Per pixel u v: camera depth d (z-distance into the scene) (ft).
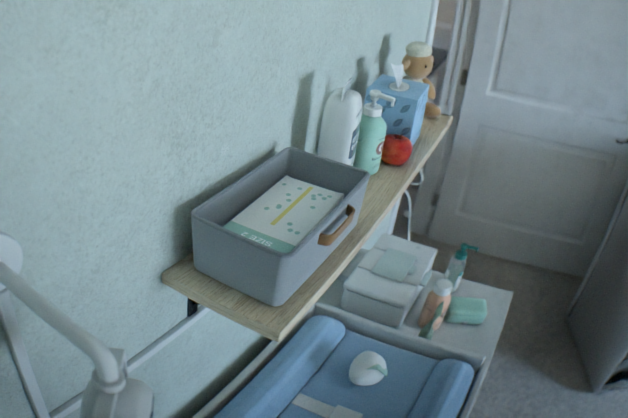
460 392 2.651
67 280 1.674
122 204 1.881
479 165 8.632
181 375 2.484
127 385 1.170
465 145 8.747
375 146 3.121
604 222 7.289
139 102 1.880
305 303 2.018
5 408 1.414
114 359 1.113
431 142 3.662
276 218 2.336
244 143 2.569
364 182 2.489
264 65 2.592
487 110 8.465
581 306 6.092
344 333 3.418
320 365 3.087
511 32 8.105
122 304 1.960
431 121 4.039
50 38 1.499
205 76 2.196
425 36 5.343
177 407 2.519
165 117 2.020
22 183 1.470
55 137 1.566
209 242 2.100
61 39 1.536
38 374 1.566
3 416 1.403
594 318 5.566
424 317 3.602
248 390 2.780
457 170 8.871
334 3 3.167
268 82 2.658
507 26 8.144
